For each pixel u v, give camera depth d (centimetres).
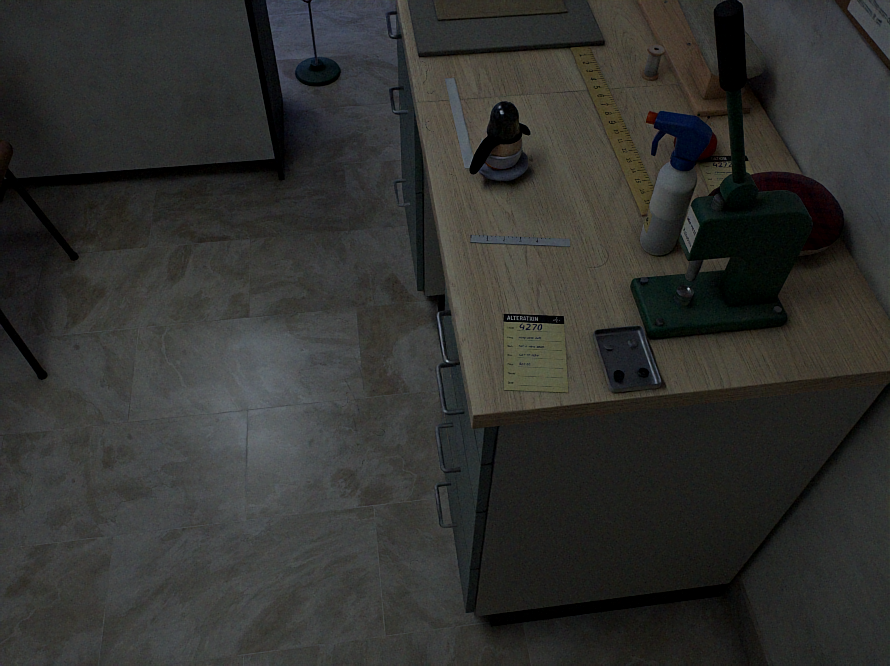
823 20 126.2
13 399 211.4
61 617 177.3
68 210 254.3
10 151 204.5
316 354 221.7
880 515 123.9
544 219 127.2
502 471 120.5
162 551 186.8
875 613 127.7
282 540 188.9
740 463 129.4
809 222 101.9
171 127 242.7
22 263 240.4
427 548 188.3
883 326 115.1
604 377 108.9
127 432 205.9
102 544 187.6
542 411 106.5
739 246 103.8
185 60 226.1
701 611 180.3
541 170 134.2
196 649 173.6
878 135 115.7
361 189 262.2
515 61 152.9
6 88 225.5
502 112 123.2
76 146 243.5
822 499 139.9
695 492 135.9
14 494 195.0
